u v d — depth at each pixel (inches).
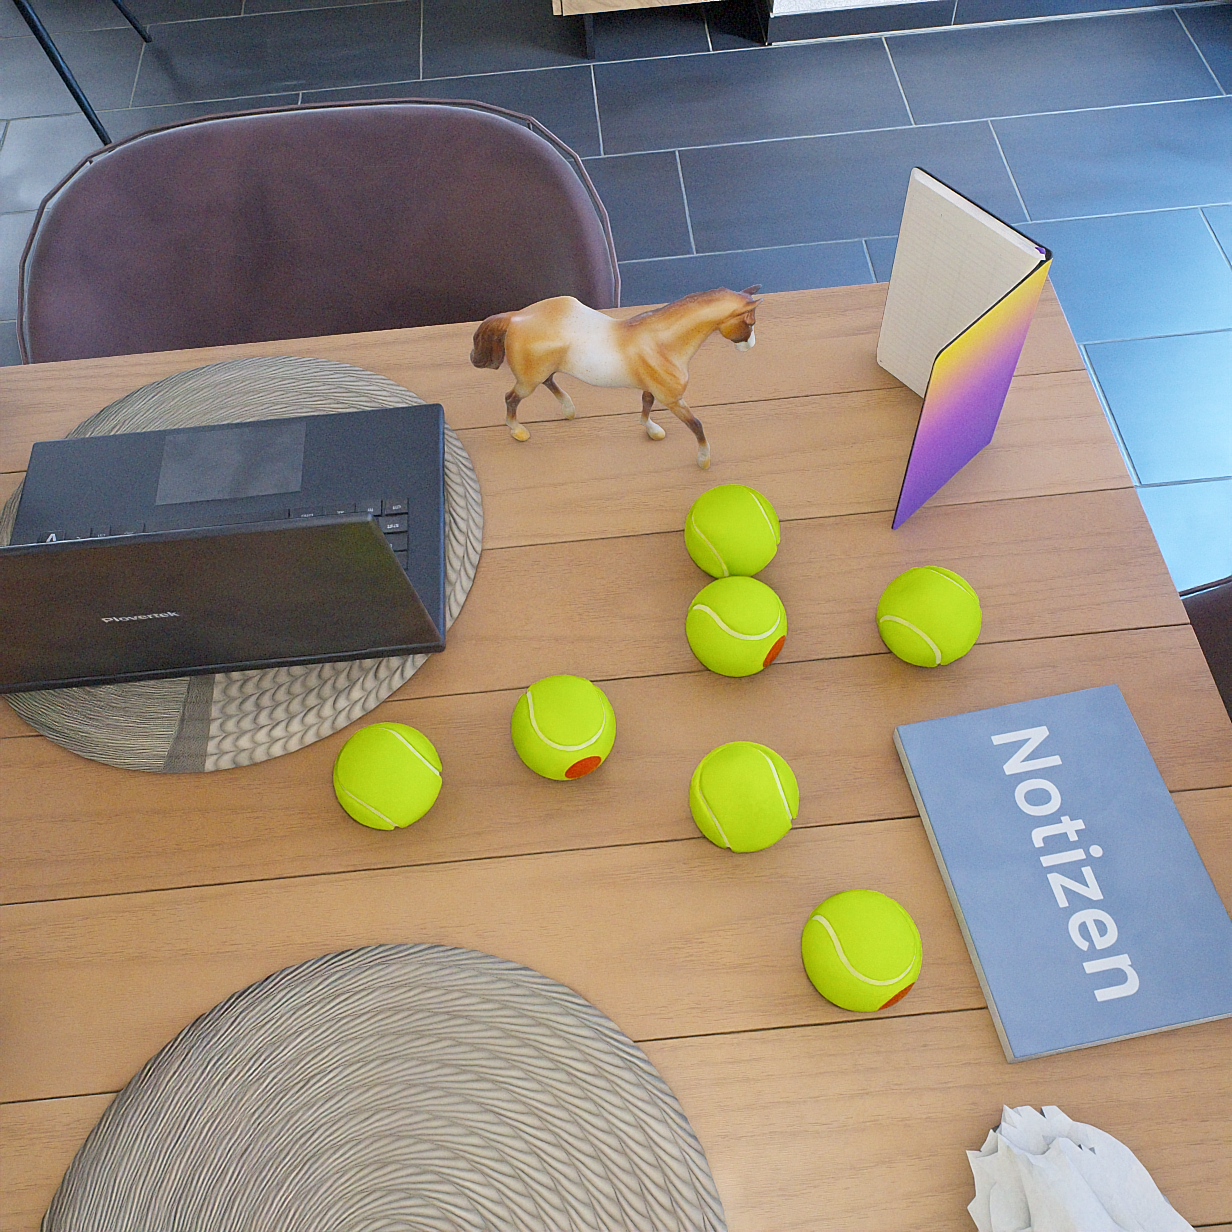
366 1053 26.76
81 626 27.80
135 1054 27.15
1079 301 79.91
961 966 27.27
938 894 28.20
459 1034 26.90
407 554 33.41
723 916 28.18
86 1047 27.29
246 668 32.02
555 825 29.64
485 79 96.78
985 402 32.81
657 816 29.63
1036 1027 25.87
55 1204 25.40
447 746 30.97
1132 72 92.97
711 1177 25.04
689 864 28.92
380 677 32.03
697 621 30.21
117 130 95.60
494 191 44.09
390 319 48.32
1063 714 29.88
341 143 43.66
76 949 28.55
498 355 34.66
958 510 34.22
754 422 36.40
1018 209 85.13
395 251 46.31
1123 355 77.10
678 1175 25.10
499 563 34.03
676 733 30.84
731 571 31.84
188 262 45.76
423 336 39.12
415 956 27.89
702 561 32.02
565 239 42.82
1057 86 92.50
